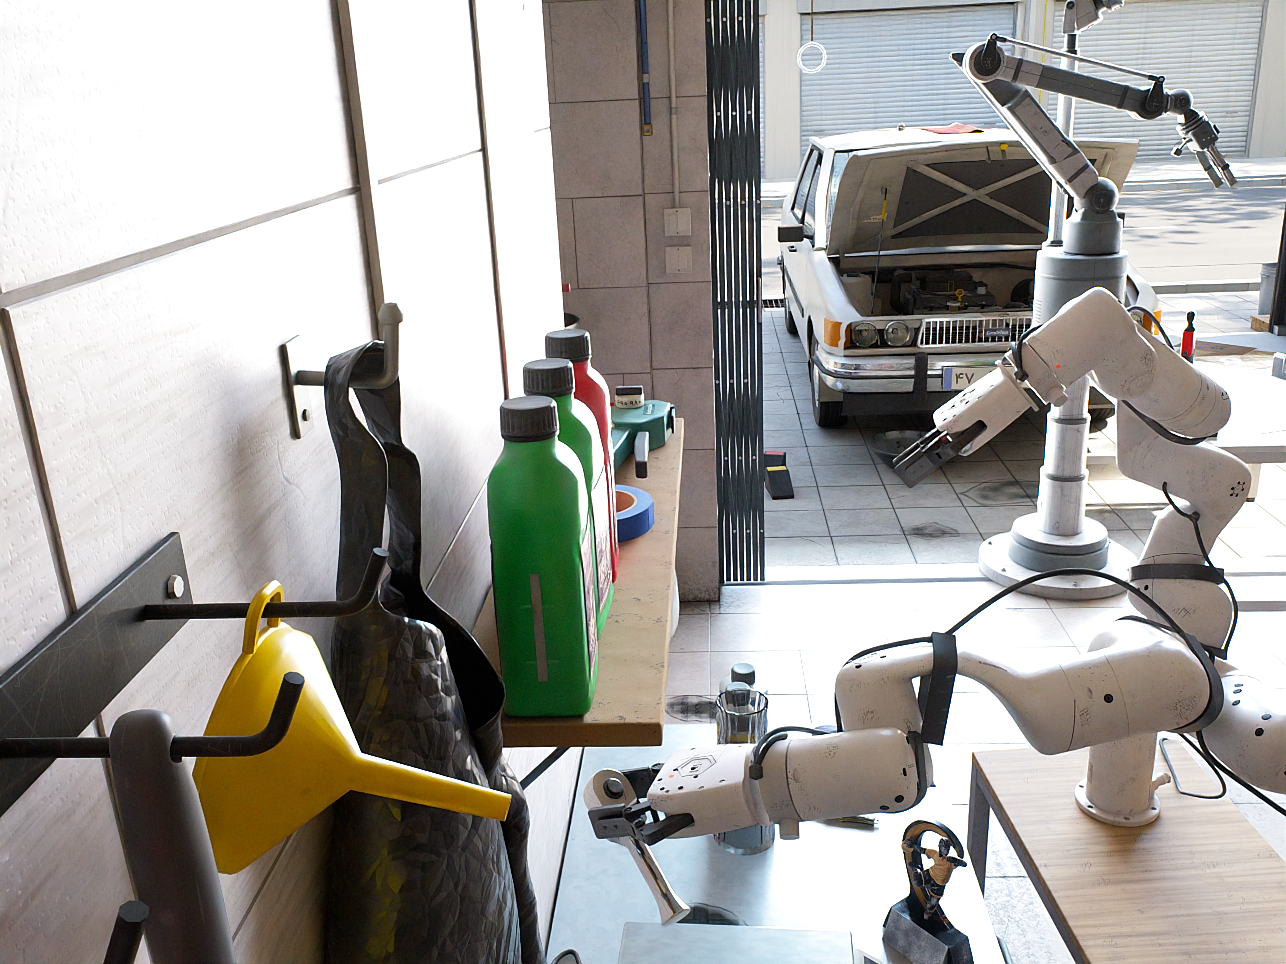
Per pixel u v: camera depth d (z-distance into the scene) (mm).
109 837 399
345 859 584
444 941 597
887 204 5666
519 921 703
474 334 1026
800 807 1030
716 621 3985
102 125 406
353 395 679
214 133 498
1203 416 1489
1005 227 5848
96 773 391
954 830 1493
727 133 3728
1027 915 2543
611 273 3710
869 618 3952
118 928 229
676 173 3617
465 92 1015
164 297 448
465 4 1024
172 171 458
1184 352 3808
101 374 400
